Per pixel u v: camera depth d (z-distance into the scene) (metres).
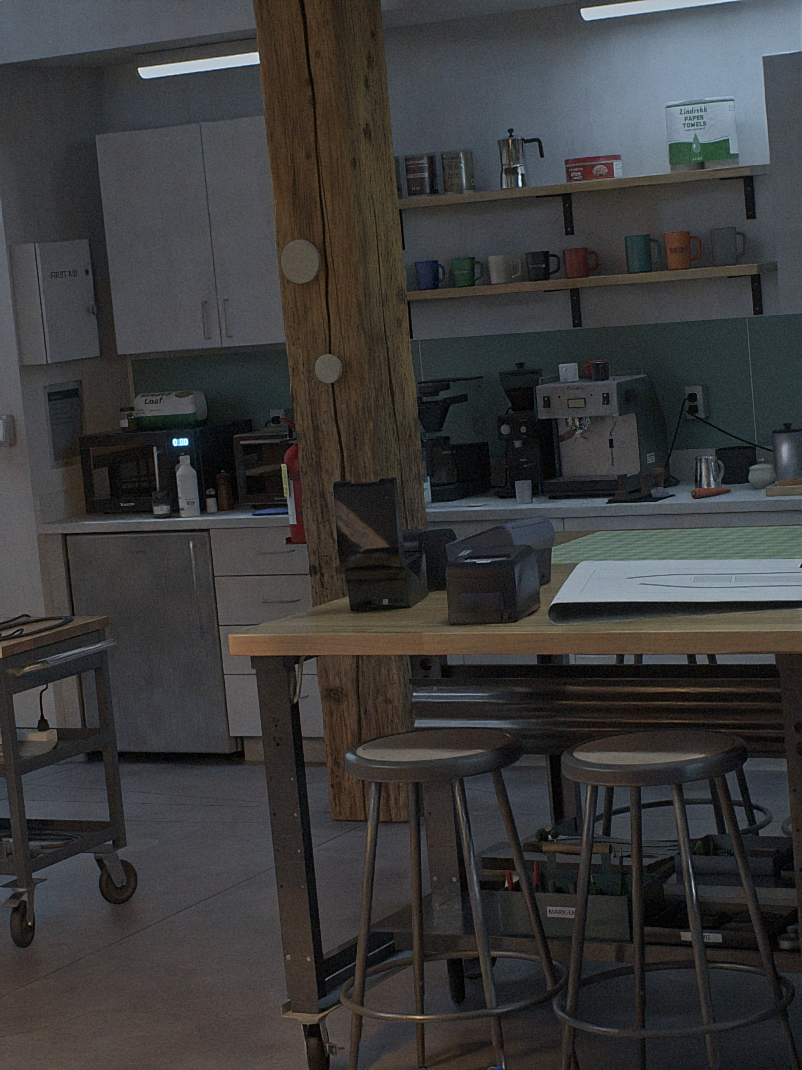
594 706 5.852
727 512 8.169
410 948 5.802
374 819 5.283
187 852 7.901
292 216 7.920
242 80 9.501
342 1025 6.011
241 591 9.057
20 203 9.368
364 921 5.292
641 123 8.792
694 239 8.760
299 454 8.032
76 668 7.136
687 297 8.801
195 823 8.295
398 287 8.055
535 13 8.919
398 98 9.211
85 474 9.496
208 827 8.219
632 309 8.902
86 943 6.947
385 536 5.549
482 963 5.184
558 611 5.320
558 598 5.229
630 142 8.820
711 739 5.117
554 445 9.111
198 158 9.247
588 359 9.004
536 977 6.253
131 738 9.366
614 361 8.959
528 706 5.931
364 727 8.061
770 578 5.411
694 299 8.790
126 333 9.496
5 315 9.332
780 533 6.310
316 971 5.537
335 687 8.086
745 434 8.770
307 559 8.912
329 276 7.892
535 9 8.917
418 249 9.257
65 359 9.359
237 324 9.267
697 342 8.805
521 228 9.056
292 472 8.150
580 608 5.377
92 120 9.758
